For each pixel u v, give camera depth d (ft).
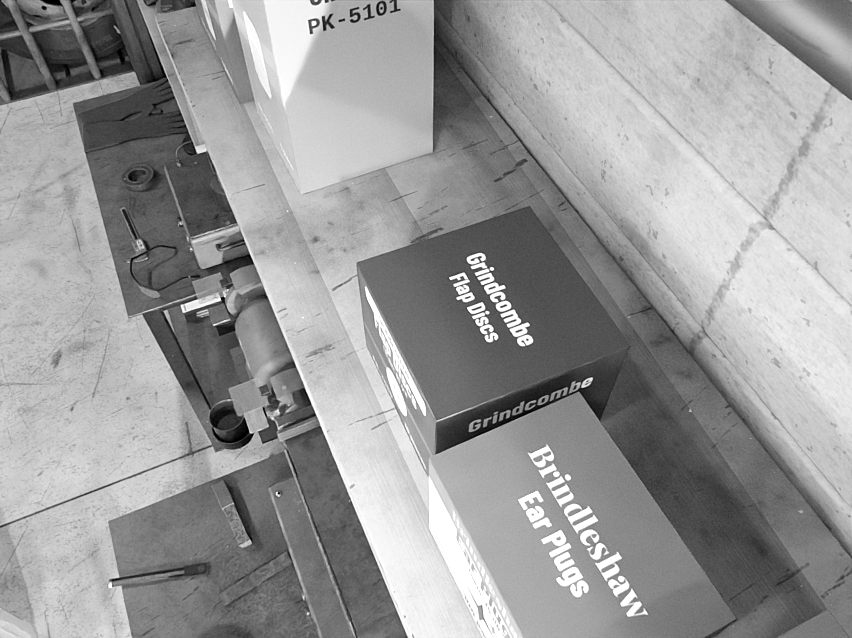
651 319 1.768
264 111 2.103
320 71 1.749
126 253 6.819
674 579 1.082
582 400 1.261
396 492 1.510
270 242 1.920
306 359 1.704
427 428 1.348
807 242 1.285
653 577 1.084
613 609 1.057
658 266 1.733
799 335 1.373
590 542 1.115
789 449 1.514
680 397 1.640
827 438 1.398
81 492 8.550
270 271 1.862
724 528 1.462
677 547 1.110
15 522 8.338
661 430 1.592
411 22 1.759
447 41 2.436
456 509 1.147
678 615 1.052
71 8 12.099
